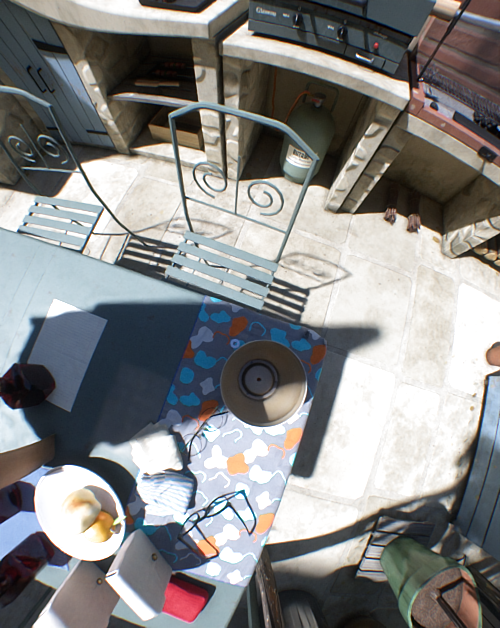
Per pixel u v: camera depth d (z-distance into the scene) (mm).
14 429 418
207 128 1089
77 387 449
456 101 810
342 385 1226
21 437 417
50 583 350
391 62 606
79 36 690
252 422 372
